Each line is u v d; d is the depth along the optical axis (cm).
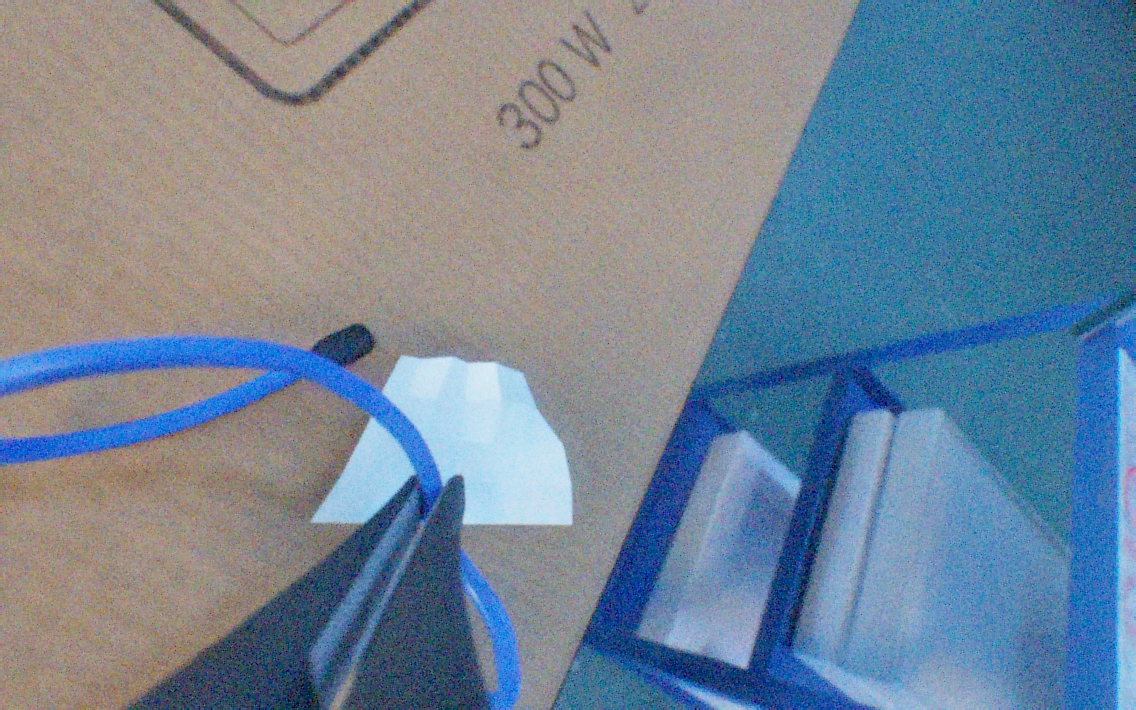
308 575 12.5
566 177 28.4
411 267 23.3
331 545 19.8
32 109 17.9
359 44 24.0
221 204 20.2
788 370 100.6
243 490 18.8
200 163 20.1
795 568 74.7
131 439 17.1
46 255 17.4
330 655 10.9
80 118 18.5
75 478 16.7
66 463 16.7
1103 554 51.7
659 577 108.1
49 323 17.2
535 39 29.2
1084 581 51.5
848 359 91.2
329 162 22.4
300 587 12.0
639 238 30.1
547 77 29.1
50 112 18.2
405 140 24.3
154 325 18.5
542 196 27.4
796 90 41.0
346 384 14.9
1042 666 81.4
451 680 9.5
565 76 29.7
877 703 73.7
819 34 44.2
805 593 78.6
